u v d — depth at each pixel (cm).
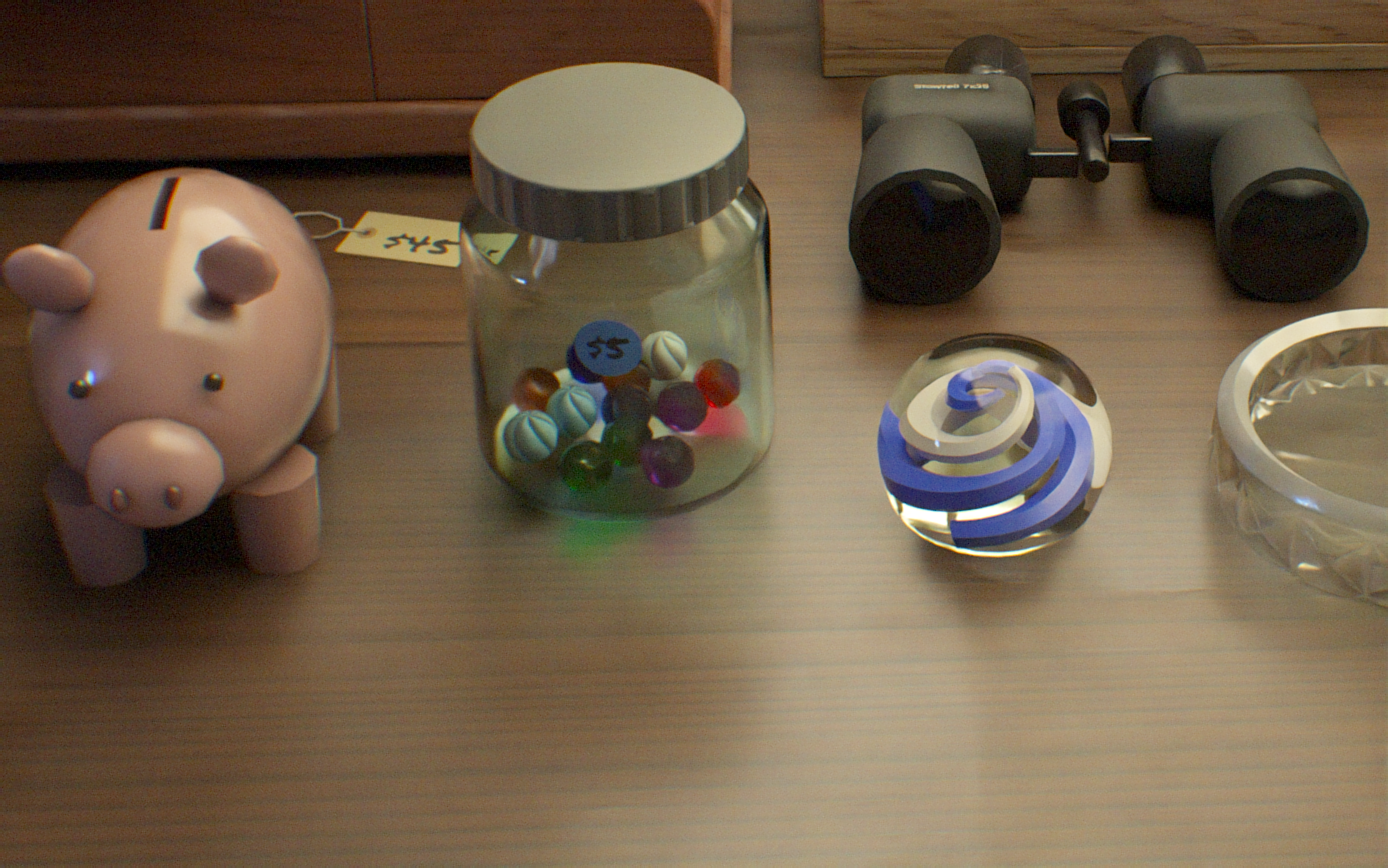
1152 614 70.4
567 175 67.9
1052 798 63.9
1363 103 97.6
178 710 65.7
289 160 91.0
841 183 90.8
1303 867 62.1
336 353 75.9
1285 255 83.7
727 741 65.3
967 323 83.0
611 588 70.6
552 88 72.2
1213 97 88.6
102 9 85.9
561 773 64.1
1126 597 71.0
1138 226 88.9
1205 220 89.4
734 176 69.9
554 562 71.5
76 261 65.1
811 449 76.6
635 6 87.7
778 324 82.6
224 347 66.5
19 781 63.2
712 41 88.7
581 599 70.1
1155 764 65.1
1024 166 88.1
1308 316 84.1
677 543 72.4
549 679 67.2
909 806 63.5
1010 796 63.9
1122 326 83.2
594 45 88.3
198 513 66.0
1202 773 64.9
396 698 66.3
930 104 87.5
